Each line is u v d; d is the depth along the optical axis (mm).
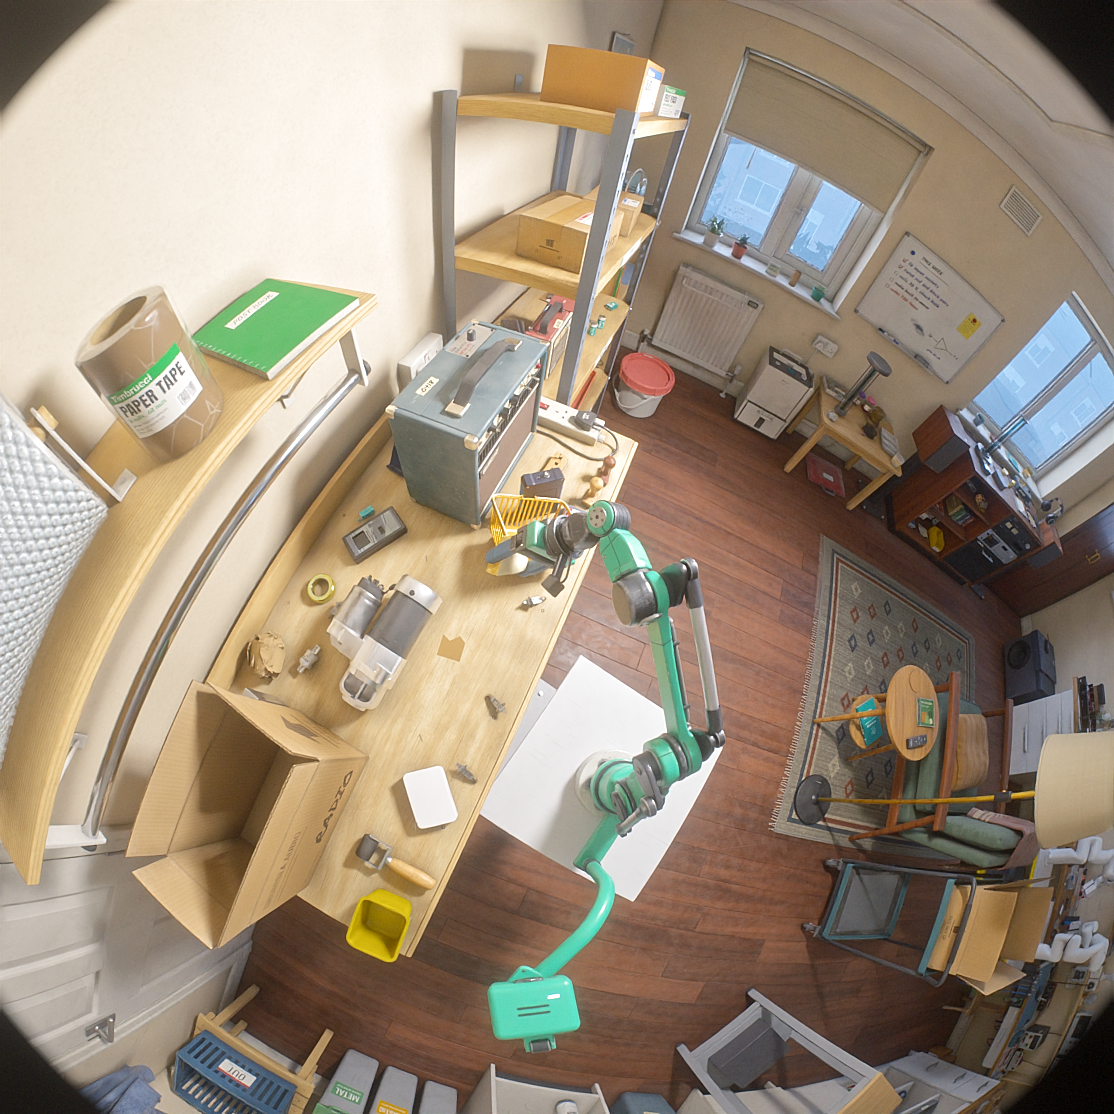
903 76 483
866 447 1905
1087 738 380
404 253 698
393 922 551
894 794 1336
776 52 712
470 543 893
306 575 809
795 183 1362
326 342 387
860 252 1489
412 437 686
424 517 904
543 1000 273
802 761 1635
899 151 862
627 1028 1032
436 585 844
